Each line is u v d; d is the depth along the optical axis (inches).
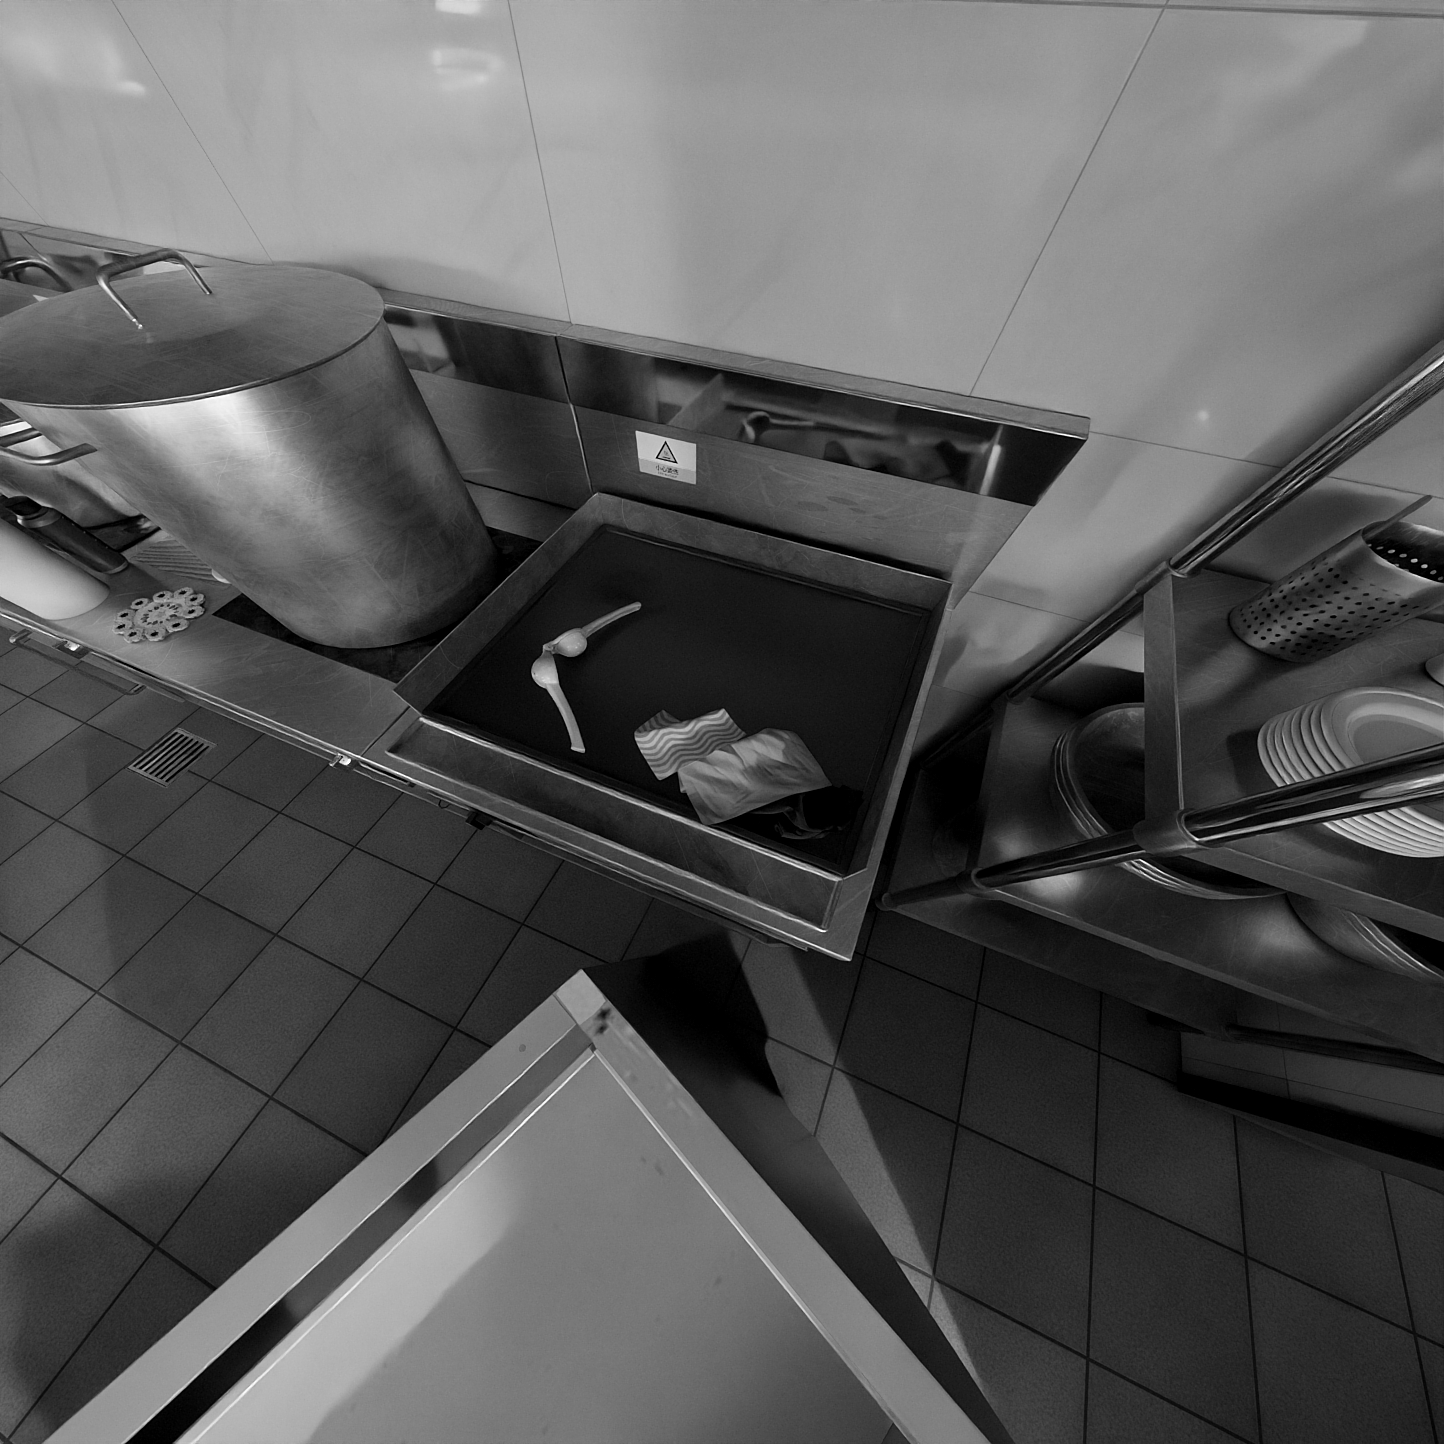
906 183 18.83
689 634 31.42
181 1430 23.89
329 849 55.52
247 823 57.05
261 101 24.53
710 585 33.90
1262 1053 40.04
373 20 20.49
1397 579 18.19
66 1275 37.51
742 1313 19.28
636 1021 20.03
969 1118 43.28
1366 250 16.29
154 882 53.33
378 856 55.16
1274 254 17.04
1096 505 26.10
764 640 31.23
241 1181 40.49
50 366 17.50
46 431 18.43
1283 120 14.88
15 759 61.16
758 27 17.01
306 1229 15.55
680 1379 18.37
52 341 18.24
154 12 23.05
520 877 54.10
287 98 24.01
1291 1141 42.70
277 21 21.67
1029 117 16.52
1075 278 19.30
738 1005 47.74
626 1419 17.85
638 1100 18.79
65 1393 34.46
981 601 34.18
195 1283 37.37
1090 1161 41.82
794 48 17.11
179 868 54.17
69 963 48.99
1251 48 14.12
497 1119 30.41
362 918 51.61
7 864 54.18
